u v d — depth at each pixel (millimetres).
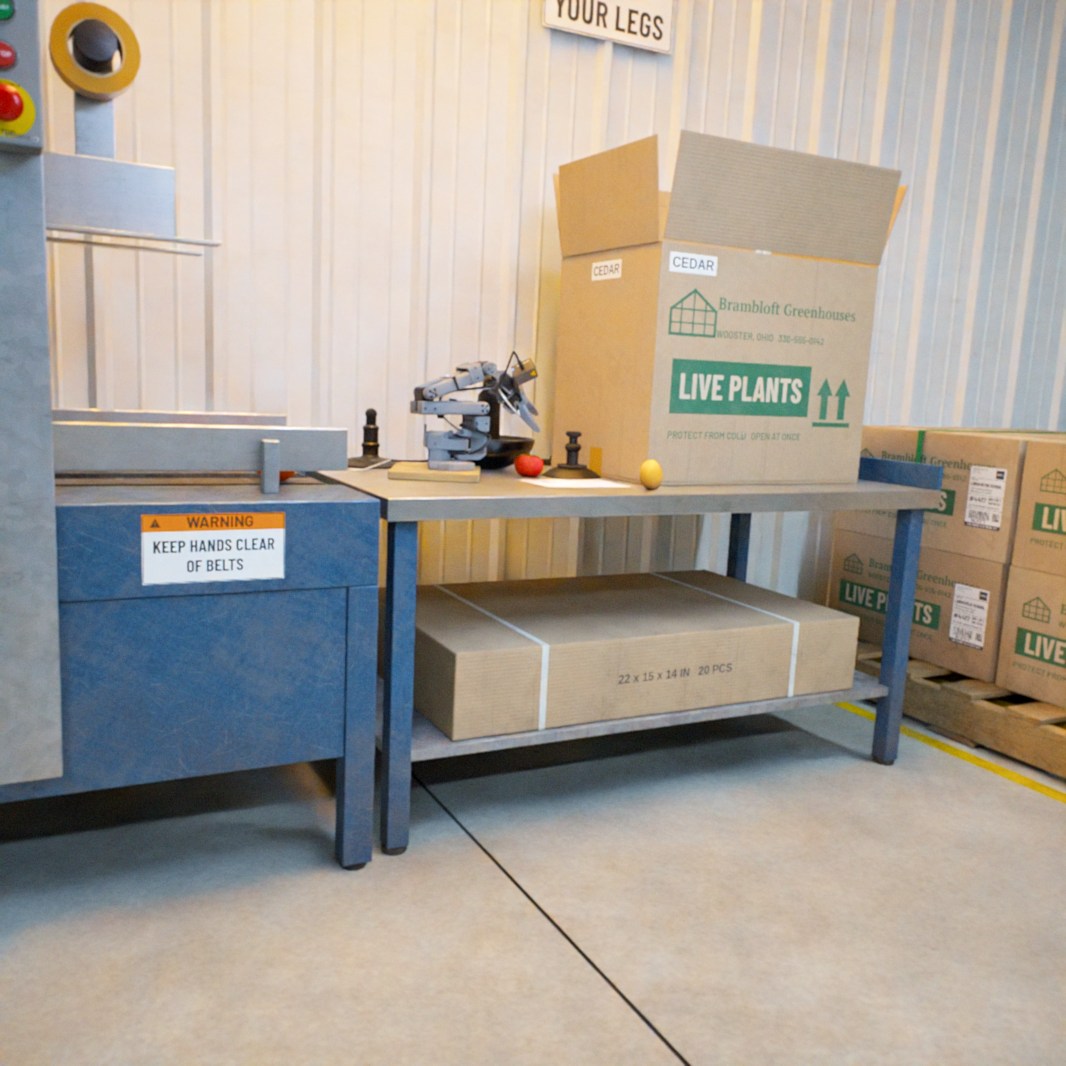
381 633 2090
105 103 1627
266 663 1536
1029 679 2384
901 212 2959
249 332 2181
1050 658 2333
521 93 2350
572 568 2638
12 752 1339
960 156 3026
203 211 2099
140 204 1609
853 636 2162
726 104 2626
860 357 2157
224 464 1561
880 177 2057
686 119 2582
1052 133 3184
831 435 2156
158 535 1428
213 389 2149
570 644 1839
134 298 2067
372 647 1604
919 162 2958
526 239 2437
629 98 2495
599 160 2019
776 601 2283
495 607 2093
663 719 1946
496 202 2387
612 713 1907
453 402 1881
